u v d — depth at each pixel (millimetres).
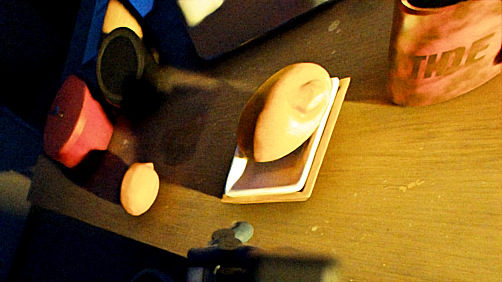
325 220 275
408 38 202
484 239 208
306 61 323
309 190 259
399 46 212
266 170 306
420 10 185
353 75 287
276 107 228
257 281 59
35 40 2729
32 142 2408
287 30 348
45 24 2456
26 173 2461
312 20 329
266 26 358
